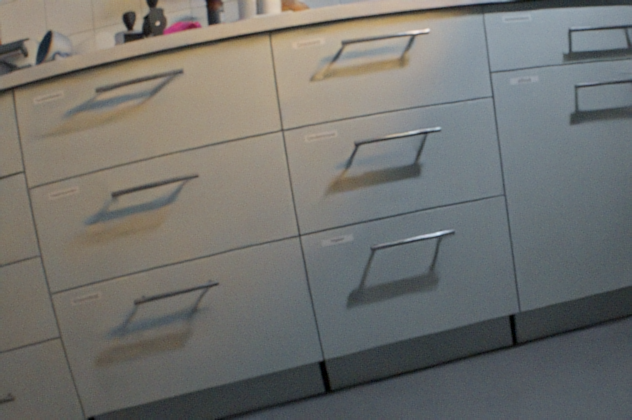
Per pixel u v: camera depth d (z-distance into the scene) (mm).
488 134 1789
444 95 1722
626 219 1999
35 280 1404
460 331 1936
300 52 1558
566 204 1916
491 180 1818
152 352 1558
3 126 1300
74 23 1776
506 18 1739
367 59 1626
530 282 1921
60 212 1402
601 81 1836
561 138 1870
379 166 1696
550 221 1908
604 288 2016
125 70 1399
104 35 1827
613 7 1847
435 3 1640
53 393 1468
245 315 1637
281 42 1535
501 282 1888
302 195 1635
